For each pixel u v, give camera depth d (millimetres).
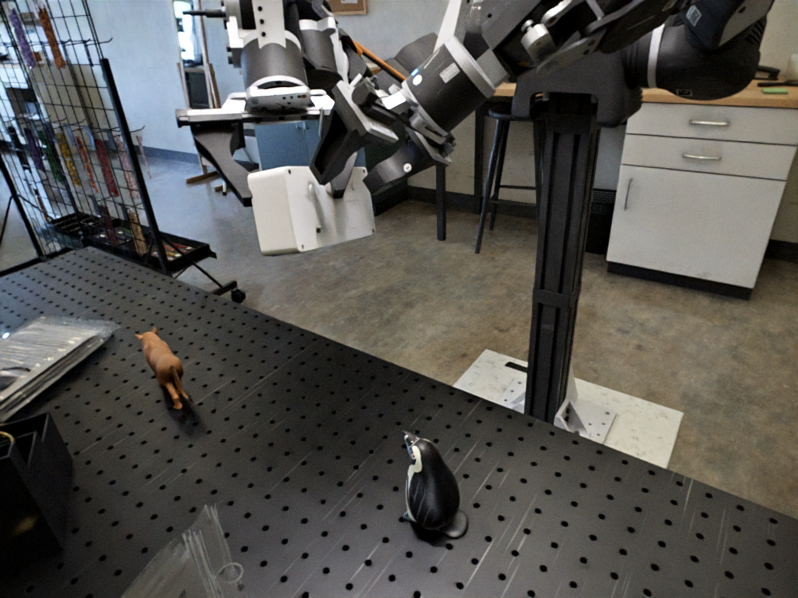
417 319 2323
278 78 447
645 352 2025
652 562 435
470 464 537
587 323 2223
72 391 678
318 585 433
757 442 1600
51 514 469
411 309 2402
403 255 2919
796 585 412
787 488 1450
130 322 825
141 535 484
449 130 434
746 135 2000
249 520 492
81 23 4996
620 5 409
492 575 432
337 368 691
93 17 4854
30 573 456
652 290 2435
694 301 2331
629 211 2362
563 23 404
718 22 510
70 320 802
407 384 654
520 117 732
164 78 4670
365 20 3329
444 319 2311
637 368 1942
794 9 2205
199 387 671
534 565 438
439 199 2948
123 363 727
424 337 2196
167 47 4470
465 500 498
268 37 454
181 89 4606
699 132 2080
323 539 470
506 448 553
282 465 549
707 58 579
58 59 1888
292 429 595
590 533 461
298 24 538
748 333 2098
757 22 581
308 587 432
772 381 1839
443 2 3007
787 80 2127
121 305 875
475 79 399
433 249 2968
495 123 3148
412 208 3575
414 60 707
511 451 549
